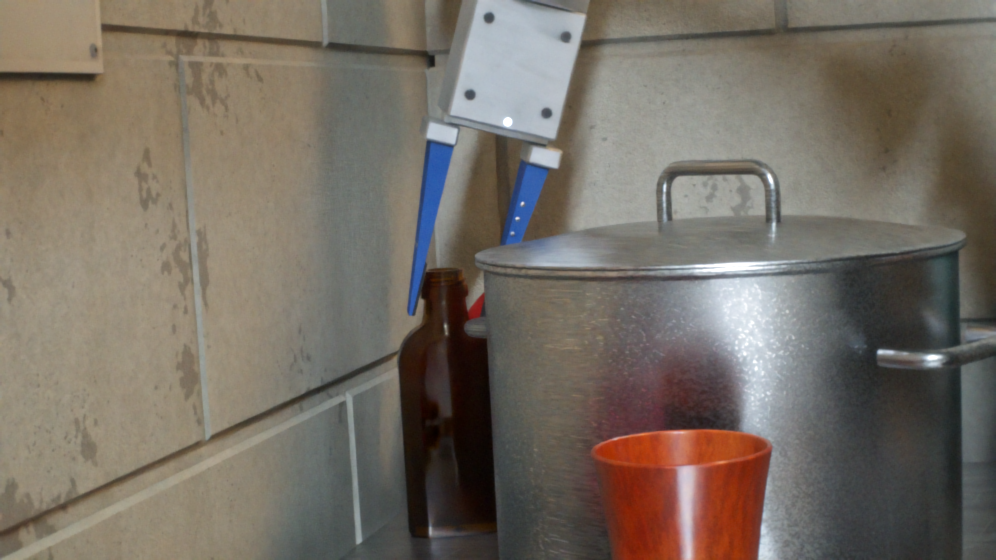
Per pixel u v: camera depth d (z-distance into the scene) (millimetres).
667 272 729
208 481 816
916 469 764
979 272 1091
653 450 724
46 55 667
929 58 1083
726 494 660
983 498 997
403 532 1006
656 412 743
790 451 736
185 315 797
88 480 702
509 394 808
